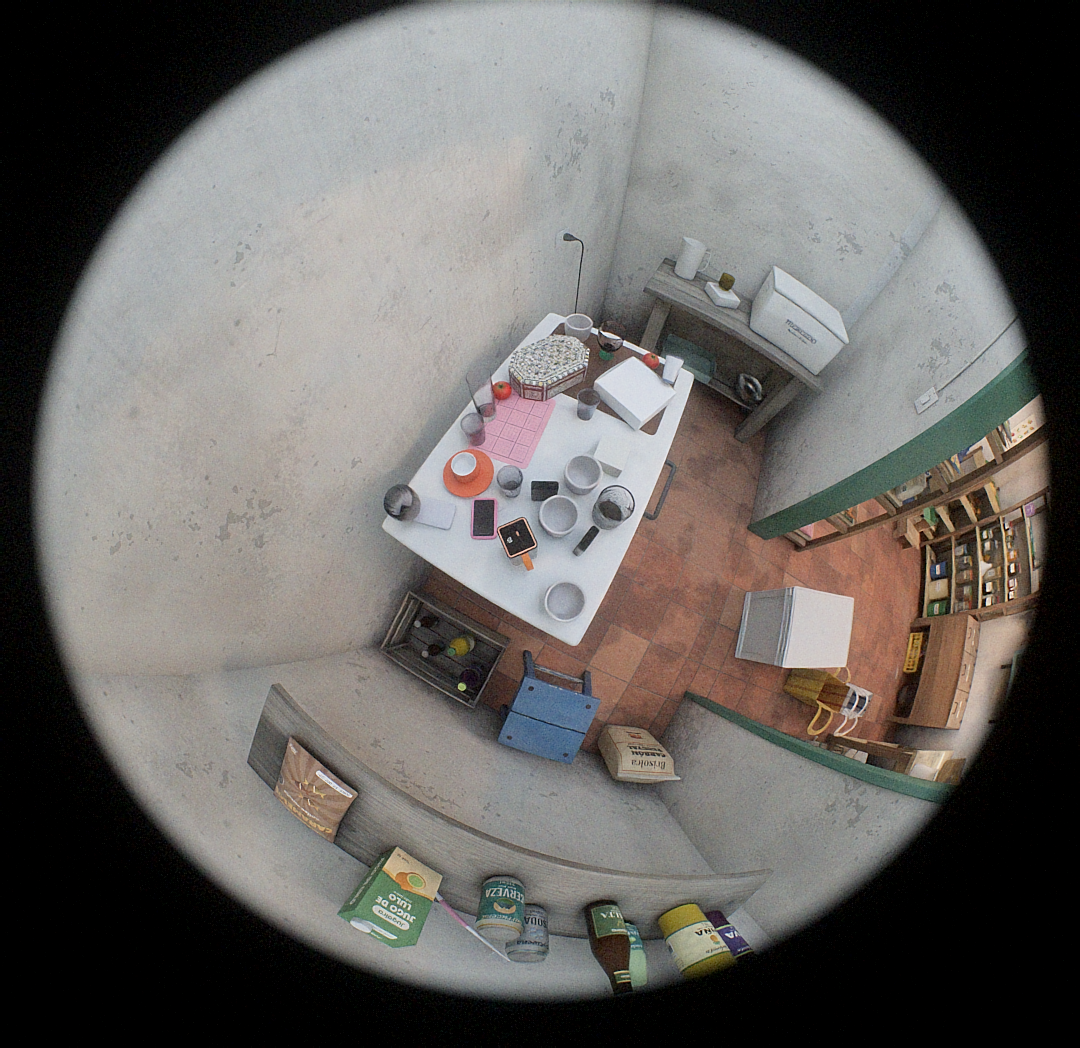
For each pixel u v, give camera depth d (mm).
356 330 472
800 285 937
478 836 243
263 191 143
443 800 488
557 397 863
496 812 522
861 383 858
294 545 561
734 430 1855
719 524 1622
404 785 475
